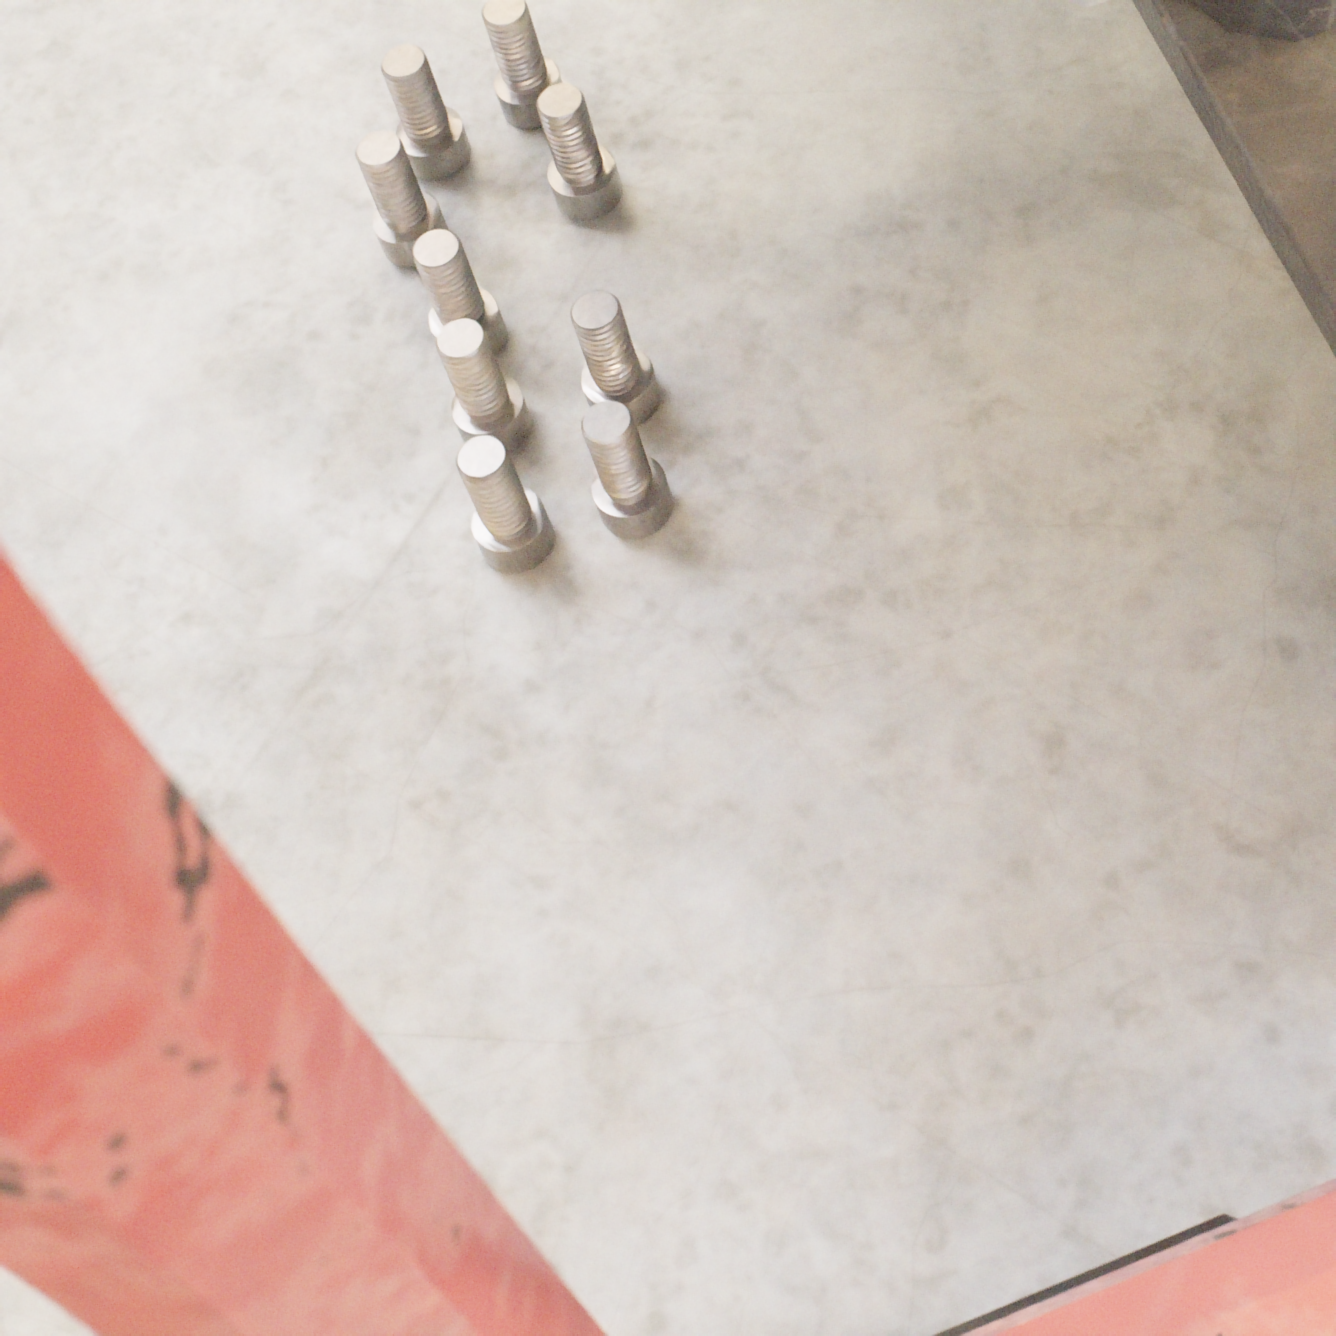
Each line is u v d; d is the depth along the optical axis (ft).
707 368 1.395
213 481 1.363
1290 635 1.292
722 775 1.257
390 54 1.420
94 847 0.372
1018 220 1.446
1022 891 1.219
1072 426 1.367
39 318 1.428
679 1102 1.164
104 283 1.440
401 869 1.233
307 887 1.229
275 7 1.556
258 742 1.274
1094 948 1.202
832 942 1.207
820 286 1.424
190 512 1.352
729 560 1.326
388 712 1.282
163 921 0.397
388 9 1.552
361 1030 0.493
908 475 1.353
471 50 1.531
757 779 1.256
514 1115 1.162
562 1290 0.643
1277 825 1.234
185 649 1.305
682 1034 1.183
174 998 0.400
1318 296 1.186
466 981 1.200
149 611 1.318
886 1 1.542
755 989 1.194
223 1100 0.427
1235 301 1.410
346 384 1.396
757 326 1.410
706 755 1.264
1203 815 1.238
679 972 1.200
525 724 1.276
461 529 1.341
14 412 1.392
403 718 1.279
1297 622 1.297
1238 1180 1.137
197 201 1.472
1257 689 1.276
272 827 1.247
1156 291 1.415
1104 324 1.404
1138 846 1.230
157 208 1.470
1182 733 1.263
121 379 1.402
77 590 1.326
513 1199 1.140
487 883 1.228
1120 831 1.235
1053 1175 1.141
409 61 1.416
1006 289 1.419
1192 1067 1.167
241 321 1.422
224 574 1.330
